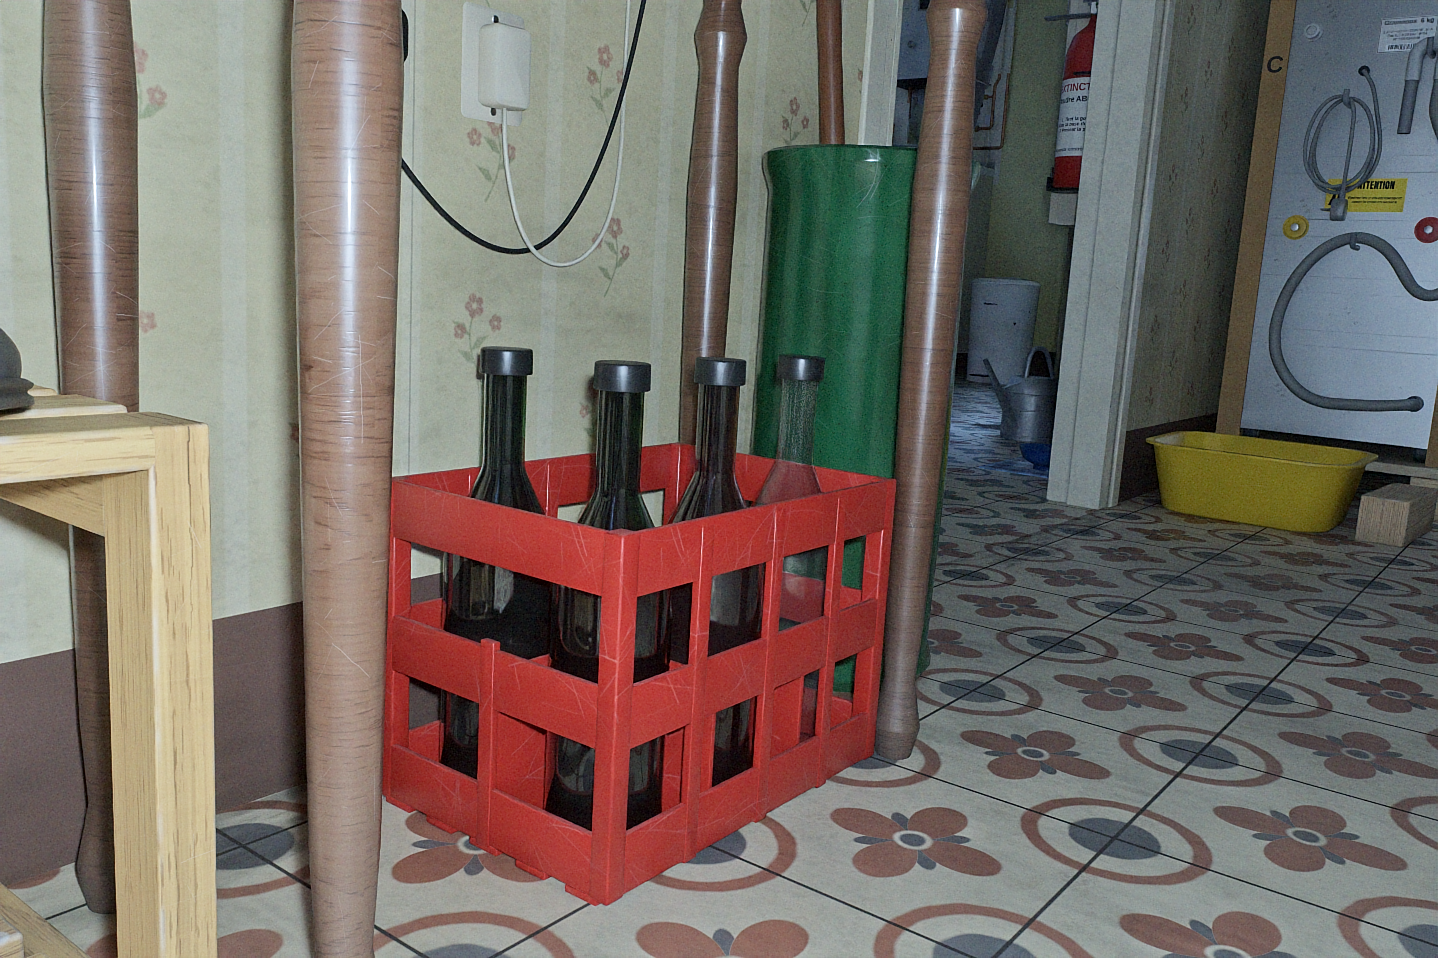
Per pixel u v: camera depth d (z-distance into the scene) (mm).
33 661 652
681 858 716
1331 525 1932
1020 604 1378
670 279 1036
